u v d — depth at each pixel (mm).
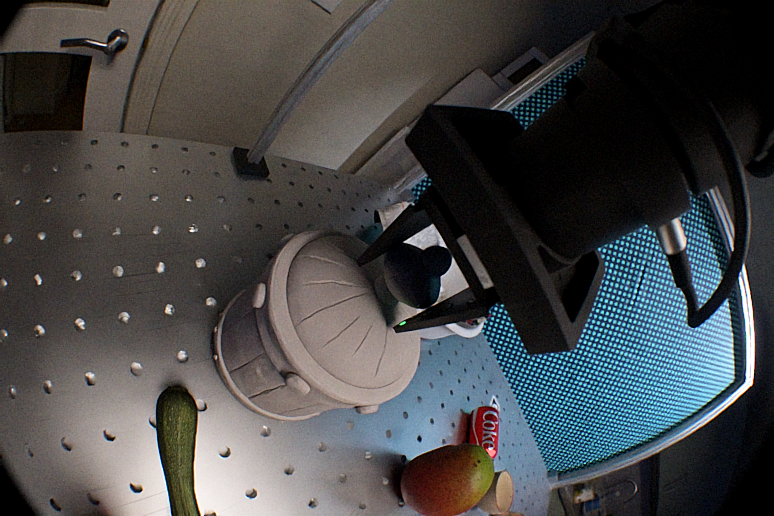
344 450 247
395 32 559
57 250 115
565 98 61
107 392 111
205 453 148
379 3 222
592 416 509
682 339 347
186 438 127
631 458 360
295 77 579
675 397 327
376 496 227
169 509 86
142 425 121
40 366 62
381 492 235
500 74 784
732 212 386
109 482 61
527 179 72
